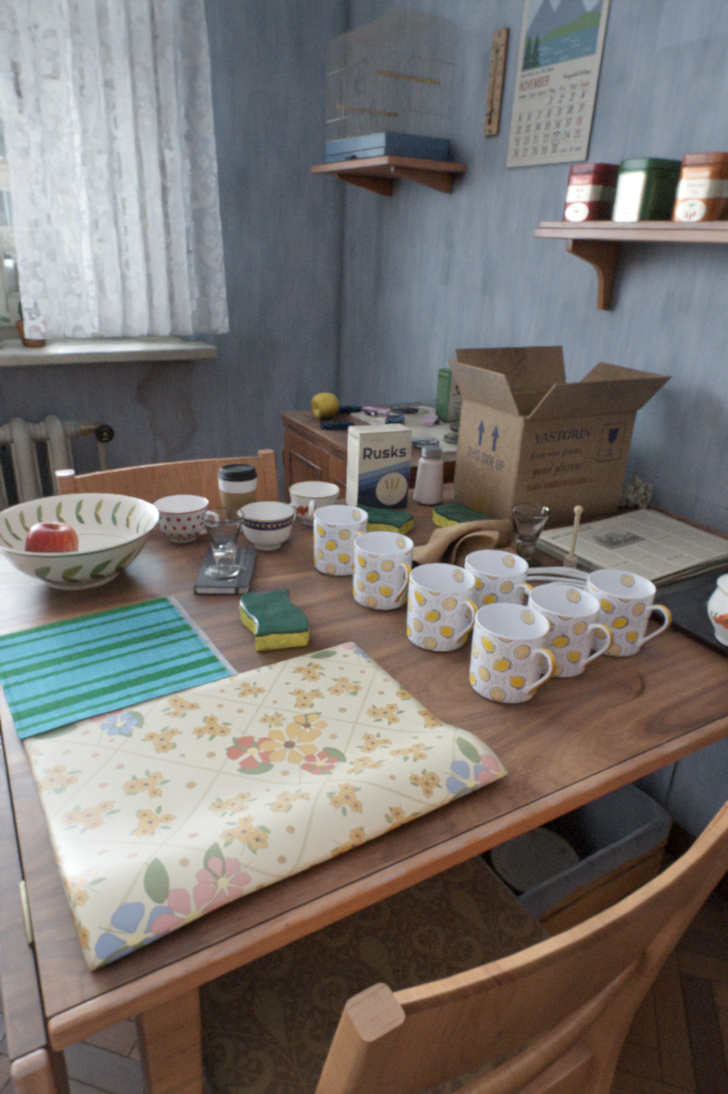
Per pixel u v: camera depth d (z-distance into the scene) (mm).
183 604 947
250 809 595
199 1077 614
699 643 911
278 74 2076
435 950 802
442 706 763
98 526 1083
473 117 1720
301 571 1057
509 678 755
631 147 1357
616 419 1261
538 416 1156
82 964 478
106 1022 457
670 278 1331
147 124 1786
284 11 2023
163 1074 588
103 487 1174
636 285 1398
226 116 2048
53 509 1064
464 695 783
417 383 2118
